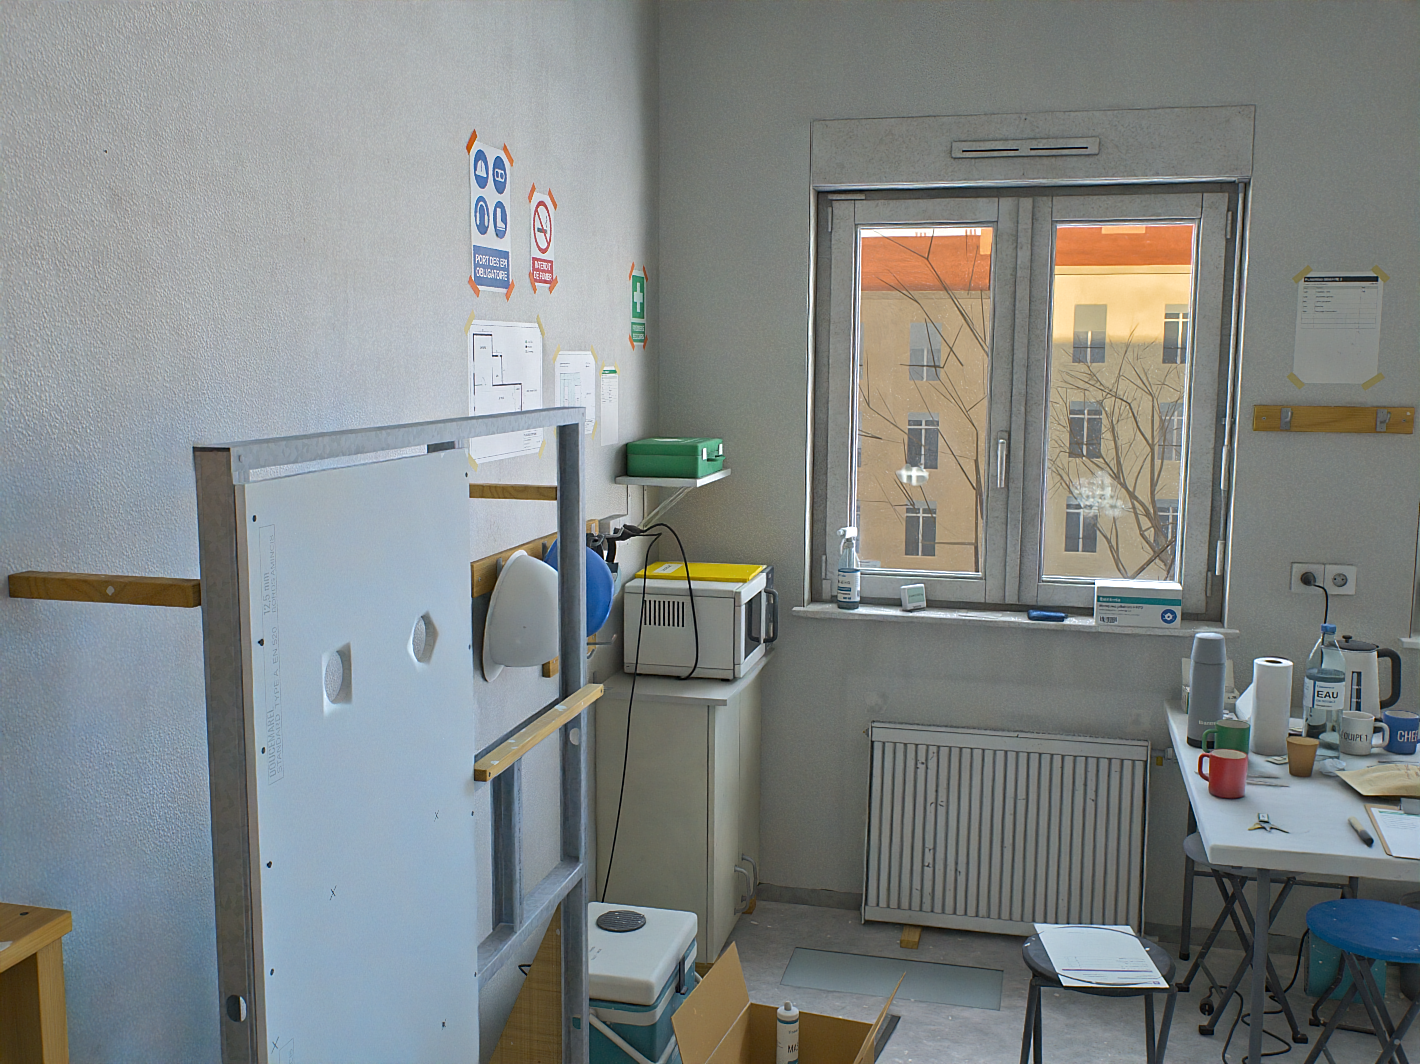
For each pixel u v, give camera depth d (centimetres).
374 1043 184.8
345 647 173.0
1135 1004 362.9
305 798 164.9
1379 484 371.4
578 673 266.5
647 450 378.5
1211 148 369.7
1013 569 404.6
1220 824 284.7
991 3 379.6
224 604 152.4
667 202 408.7
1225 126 368.2
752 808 412.0
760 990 369.6
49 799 166.2
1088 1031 348.3
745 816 402.5
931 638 406.4
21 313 158.6
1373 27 357.7
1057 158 379.5
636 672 362.5
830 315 409.6
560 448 263.6
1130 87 373.7
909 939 395.9
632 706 365.1
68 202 165.5
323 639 167.6
